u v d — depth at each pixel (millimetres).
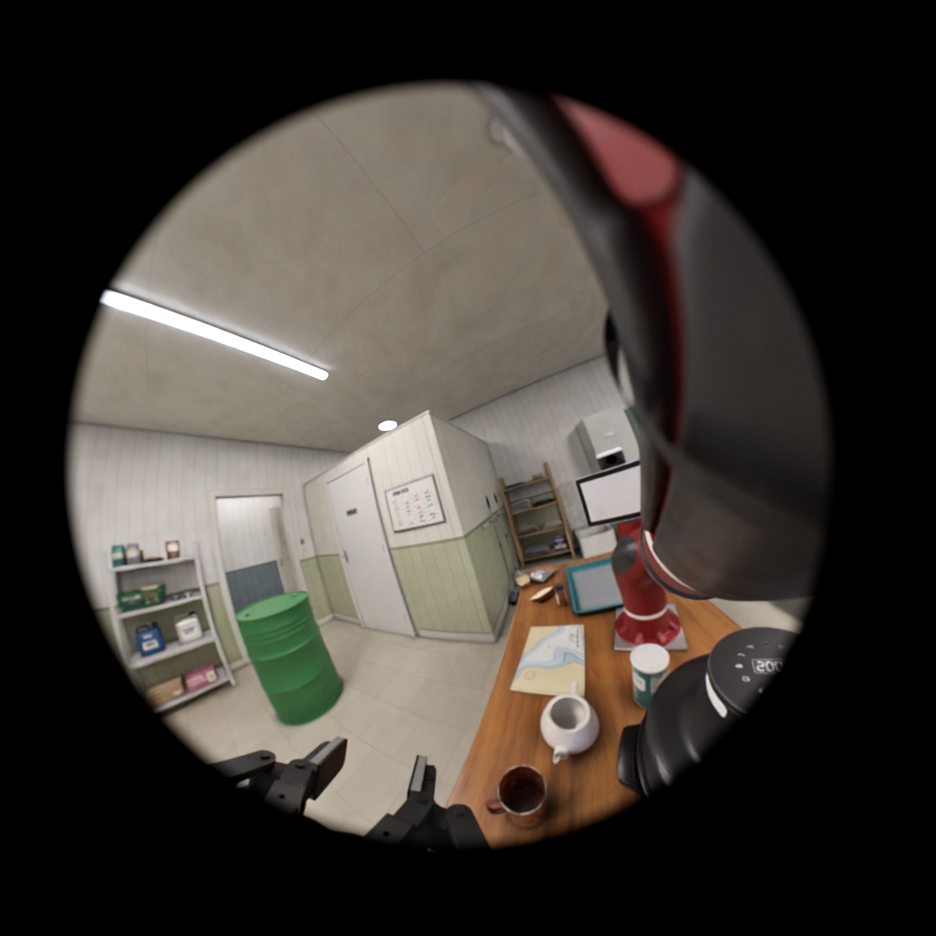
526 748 220
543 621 668
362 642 1729
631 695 241
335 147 293
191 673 673
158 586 817
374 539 2000
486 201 676
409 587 1807
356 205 570
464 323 1647
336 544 2355
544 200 666
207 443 1658
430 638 1664
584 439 2630
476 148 403
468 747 553
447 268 1085
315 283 898
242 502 2745
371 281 1033
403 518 1847
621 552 405
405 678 1153
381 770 442
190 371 923
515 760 200
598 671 351
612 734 181
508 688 407
